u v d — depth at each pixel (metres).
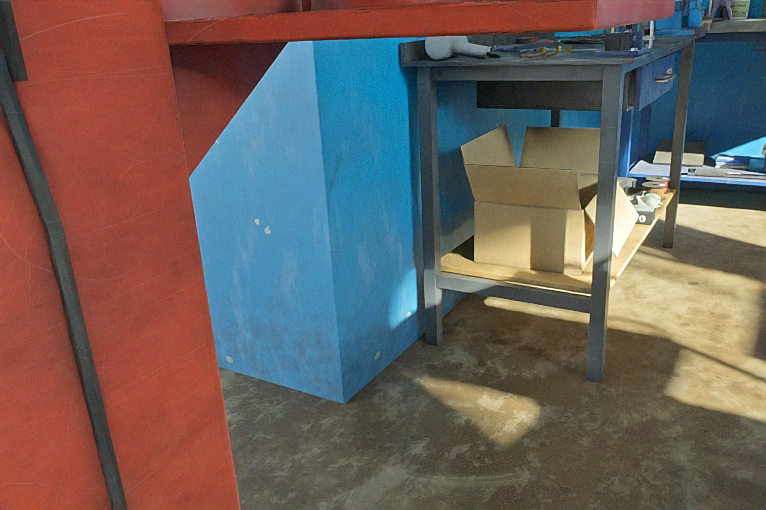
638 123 3.695
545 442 1.579
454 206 2.224
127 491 0.337
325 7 0.290
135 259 0.322
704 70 3.446
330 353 1.748
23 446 0.285
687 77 2.539
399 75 1.801
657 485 1.419
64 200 0.286
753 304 2.231
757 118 3.392
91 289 0.303
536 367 1.912
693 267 2.567
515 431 1.627
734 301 2.260
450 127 2.117
